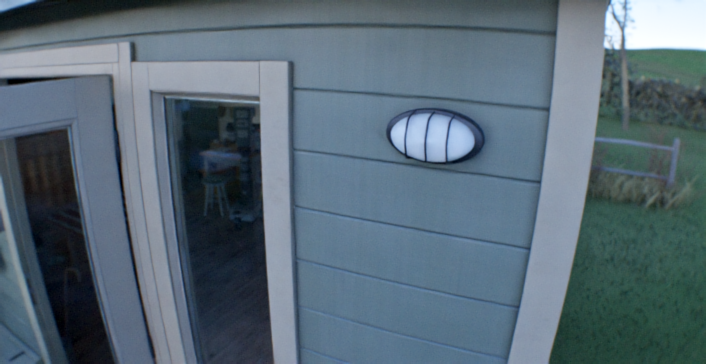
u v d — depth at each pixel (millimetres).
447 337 991
